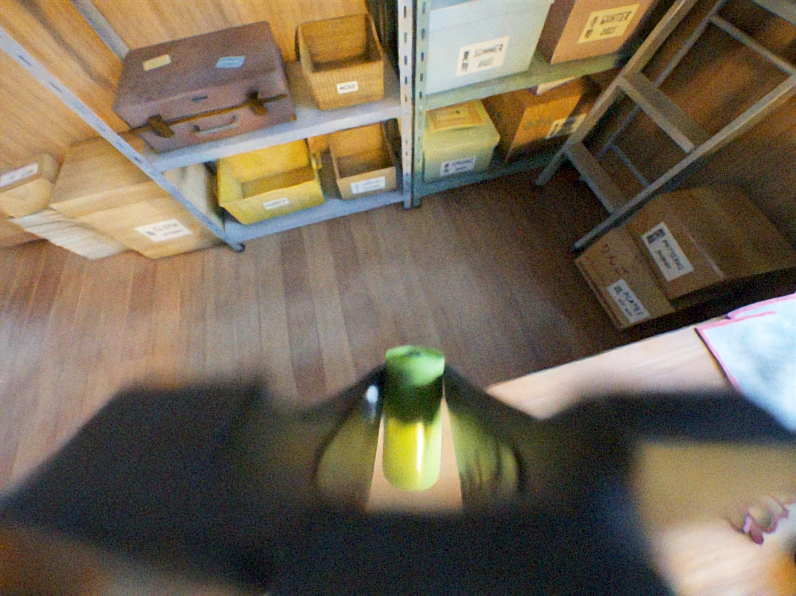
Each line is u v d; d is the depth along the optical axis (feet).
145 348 3.573
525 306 3.533
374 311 3.614
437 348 3.377
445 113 3.656
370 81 2.593
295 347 3.474
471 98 2.871
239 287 3.865
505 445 0.178
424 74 2.522
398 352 0.456
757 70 2.309
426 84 2.696
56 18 2.431
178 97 2.280
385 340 3.450
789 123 2.218
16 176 3.120
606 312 3.445
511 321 3.464
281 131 2.685
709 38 2.543
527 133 3.688
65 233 3.658
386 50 3.321
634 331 3.332
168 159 2.611
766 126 2.346
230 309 3.734
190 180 3.499
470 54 2.564
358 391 0.300
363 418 0.294
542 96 3.390
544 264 3.759
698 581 0.745
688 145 2.385
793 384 0.881
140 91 2.323
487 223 4.080
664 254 2.634
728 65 2.471
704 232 2.395
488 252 3.882
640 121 3.332
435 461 0.419
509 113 3.651
